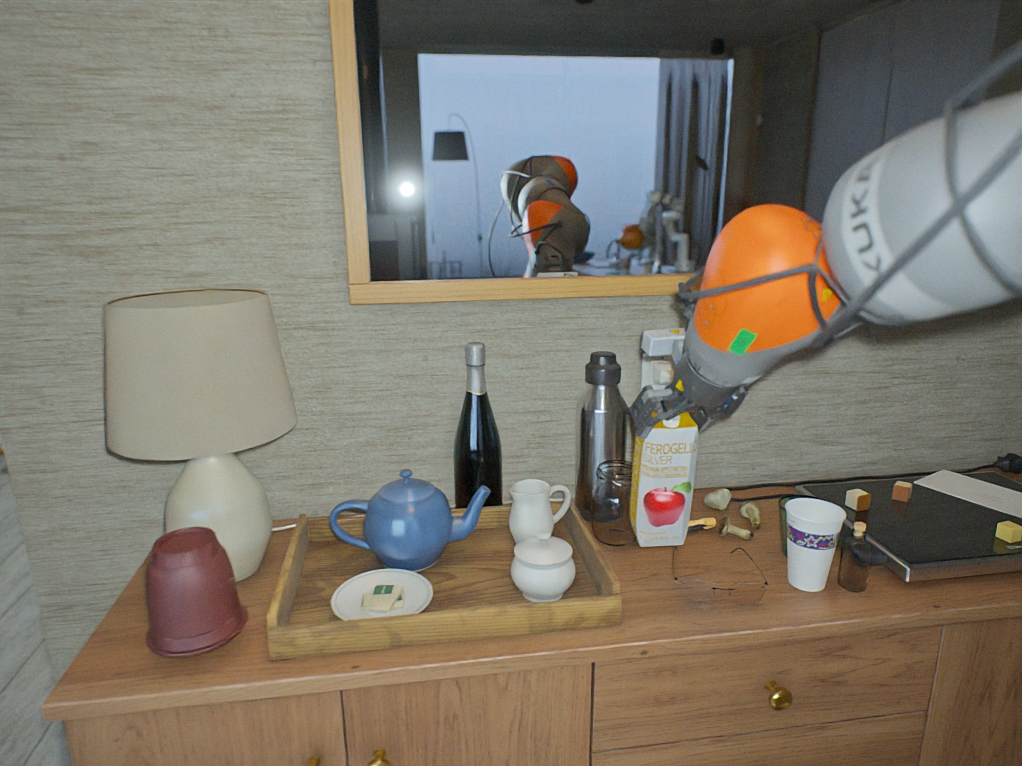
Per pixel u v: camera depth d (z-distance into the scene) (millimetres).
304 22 1044
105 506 1195
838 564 1069
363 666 848
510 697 894
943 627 973
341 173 1083
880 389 1360
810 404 1346
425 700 876
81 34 1006
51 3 991
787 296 612
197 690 812
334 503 1255
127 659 866
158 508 1210
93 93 1028
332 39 1031
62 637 1246
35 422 1141
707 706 946
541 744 921
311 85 1068
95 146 1047
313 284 1148
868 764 1019
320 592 998
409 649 879
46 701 795
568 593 988
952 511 1156
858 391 1354
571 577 960
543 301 1213
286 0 1033
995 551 1026
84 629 1249
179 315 869
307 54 1056
